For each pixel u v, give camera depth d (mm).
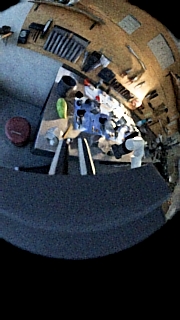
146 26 231
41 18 341
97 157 646
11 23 295
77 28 461
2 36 324
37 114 1473
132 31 362
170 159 3362
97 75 893
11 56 684
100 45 587
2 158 943
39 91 1220
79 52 658
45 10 262
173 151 3329
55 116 591
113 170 1903
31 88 1167
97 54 673
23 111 1355
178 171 2384
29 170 939
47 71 924
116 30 413
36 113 1469
